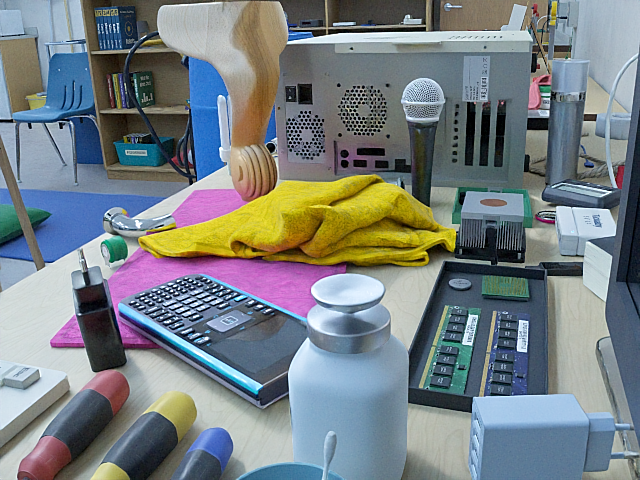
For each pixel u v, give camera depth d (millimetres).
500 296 531
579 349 453
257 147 796
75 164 3868
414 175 770
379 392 293
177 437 357
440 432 370
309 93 906
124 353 450
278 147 930
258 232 617
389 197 655
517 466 309
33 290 586
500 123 1160
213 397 413
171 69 3915
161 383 430
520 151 830
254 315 477
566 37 3165
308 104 894
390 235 613
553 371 427
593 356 443
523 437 303
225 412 396
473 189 821
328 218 578
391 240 608
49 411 401
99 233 2981
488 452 306
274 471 269
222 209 798
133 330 495
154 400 411
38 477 324
